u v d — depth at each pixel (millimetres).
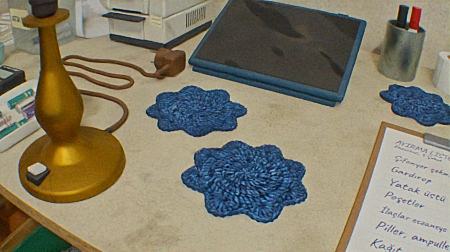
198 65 637
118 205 371
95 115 514
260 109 550
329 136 499
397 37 631
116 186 395
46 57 335
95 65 656
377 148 473
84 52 708
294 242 343
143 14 700
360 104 580
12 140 430
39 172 362
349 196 400
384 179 419
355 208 379
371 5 753
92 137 429
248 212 368
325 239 347
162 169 425
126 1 692
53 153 382
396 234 345
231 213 367
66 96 355
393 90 621
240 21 675
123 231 342
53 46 335
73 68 644
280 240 345
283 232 354
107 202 373
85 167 384
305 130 508
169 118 505
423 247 328
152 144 464
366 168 439
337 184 417
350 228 355
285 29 648
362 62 731
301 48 617
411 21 642
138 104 545
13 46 741
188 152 454
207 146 467
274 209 373
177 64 617
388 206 380
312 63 596
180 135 484
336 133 506
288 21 658
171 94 562
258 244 340
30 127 455
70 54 699
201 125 496
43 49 332
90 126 490
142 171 419
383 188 405
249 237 347
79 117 375
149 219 358
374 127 524
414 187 407
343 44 610
